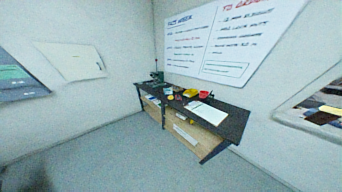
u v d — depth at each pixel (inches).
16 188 29.88
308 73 18.96
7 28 22.16
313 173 25.73
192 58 36.80
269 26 19.58
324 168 23.64
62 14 26.16
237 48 25.12
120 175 33.95
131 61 46.65
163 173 34.95
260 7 19.32
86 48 31.02
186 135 41.81
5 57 23.82
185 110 29.18
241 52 24.89
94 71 35.97
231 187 31.84
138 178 33.30
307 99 27.45
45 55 26.18
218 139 32.37
